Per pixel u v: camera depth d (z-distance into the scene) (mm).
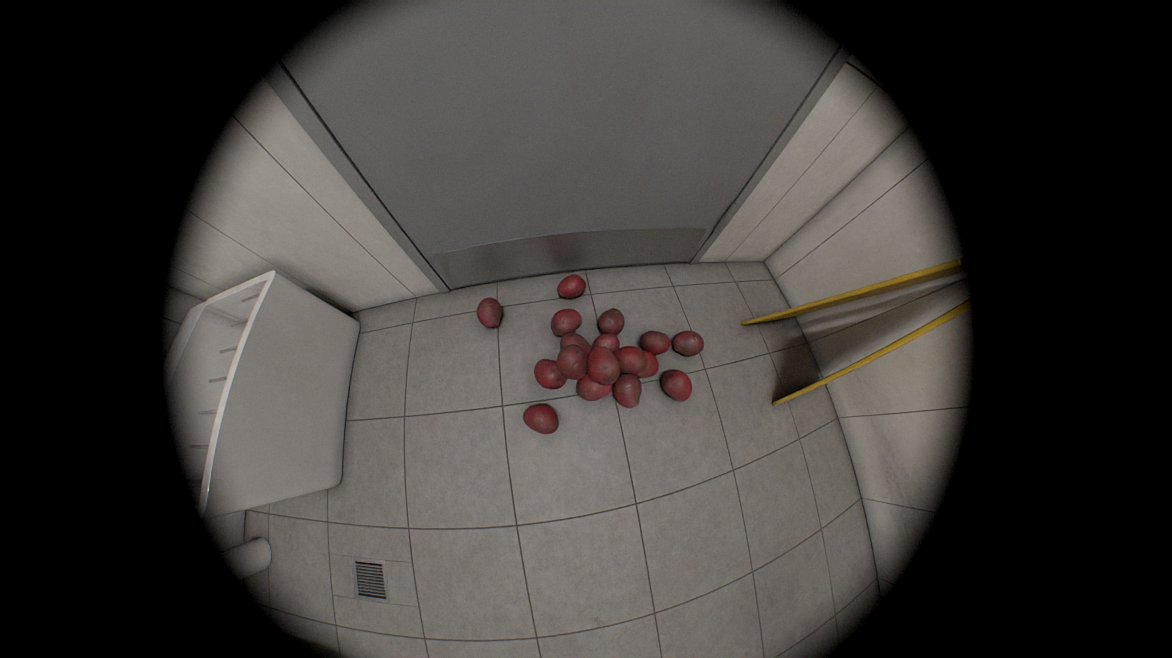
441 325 595
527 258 572
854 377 444
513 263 581
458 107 223
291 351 348
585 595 354
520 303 625
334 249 376
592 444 487
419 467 450
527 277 661
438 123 235
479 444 480
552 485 450
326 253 376
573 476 459
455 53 163
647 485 450
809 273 554
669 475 458
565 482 453
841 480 421
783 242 618
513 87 215
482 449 476
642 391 535
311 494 391
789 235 581
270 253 312
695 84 220
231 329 351
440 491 432
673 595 347
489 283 652
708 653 281
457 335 584
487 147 289
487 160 310
